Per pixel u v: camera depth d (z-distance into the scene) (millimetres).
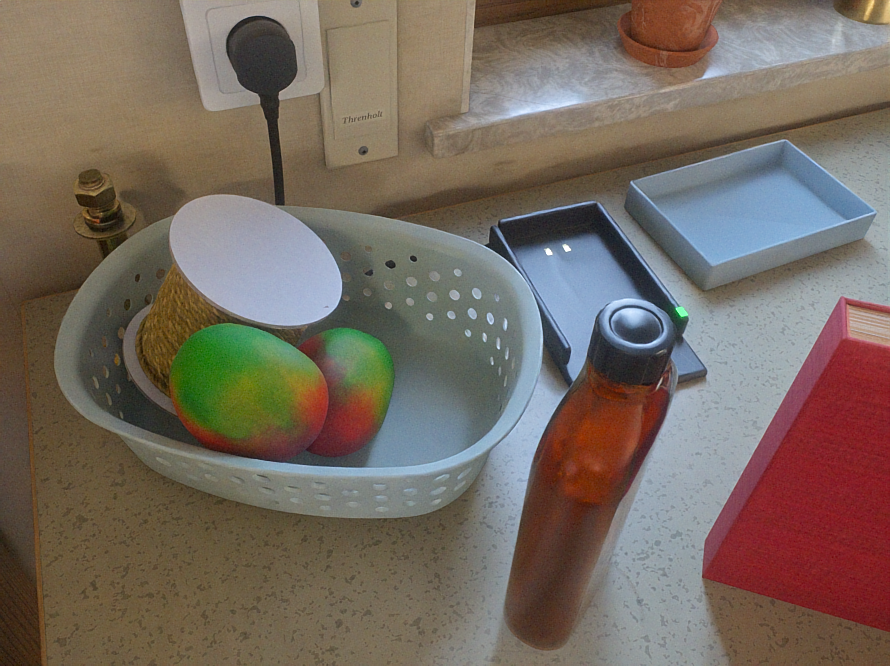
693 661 435
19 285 615
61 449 514
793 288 637
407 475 403
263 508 490
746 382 570
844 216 692
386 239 538
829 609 451
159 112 559
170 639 434
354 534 480
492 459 519
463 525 486
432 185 698
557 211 647
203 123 577
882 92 837
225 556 468
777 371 578
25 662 758
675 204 699
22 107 522
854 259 663
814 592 443
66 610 443
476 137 654
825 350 335
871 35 772
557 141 716
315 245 501
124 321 514
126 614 443
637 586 463
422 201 707
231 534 478
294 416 423
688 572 470
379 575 463
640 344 304
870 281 646
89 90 530
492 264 516
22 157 545
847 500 382
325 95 591
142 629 438
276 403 415
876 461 358
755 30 771
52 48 503
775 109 794
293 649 433
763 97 775
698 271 628
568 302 607
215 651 431
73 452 513
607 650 438
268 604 449
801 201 708
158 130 568
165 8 512
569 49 735
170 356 472
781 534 416
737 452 529
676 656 437
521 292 498
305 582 459
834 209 700
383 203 692
